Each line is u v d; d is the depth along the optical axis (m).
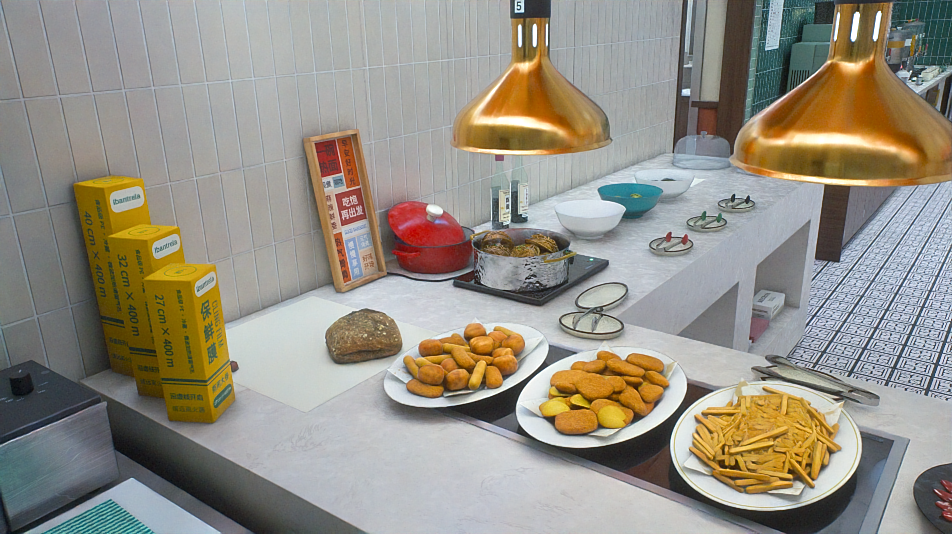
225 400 1.446
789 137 0.988
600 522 1.105
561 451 1.283
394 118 2.227
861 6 0.980
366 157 2.162
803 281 3.524
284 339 1.761
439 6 2.302
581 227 2.415
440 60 2.352
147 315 1.443
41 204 1.470
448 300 1.977
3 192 1.413
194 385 1.381
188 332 1.345
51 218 1.490
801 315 3.625
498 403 1.448
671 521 1.104
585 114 1.276
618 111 3.415
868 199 5.380
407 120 2.275
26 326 1.489
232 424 1.399
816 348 3.694
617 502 1.149
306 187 2.000
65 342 1.556
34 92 1.425
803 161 0.969
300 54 1.907
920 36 7.795
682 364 1.589
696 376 1.536
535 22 1.285
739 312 2.738
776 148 0.998
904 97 0.976
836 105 0.979
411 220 2.211
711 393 1.406
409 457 1.279
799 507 1.130
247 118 1.813
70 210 1.516
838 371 3.459
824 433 1.262
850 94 0.981
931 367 3.479
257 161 1.858
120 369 1.607
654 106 3.725
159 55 1.608
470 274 2.105
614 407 1.322
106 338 1.596
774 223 2.911
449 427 1.368
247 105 1.807
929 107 0.986
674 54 3.808
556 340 1.719
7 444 1.202
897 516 1.107
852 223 5.036
